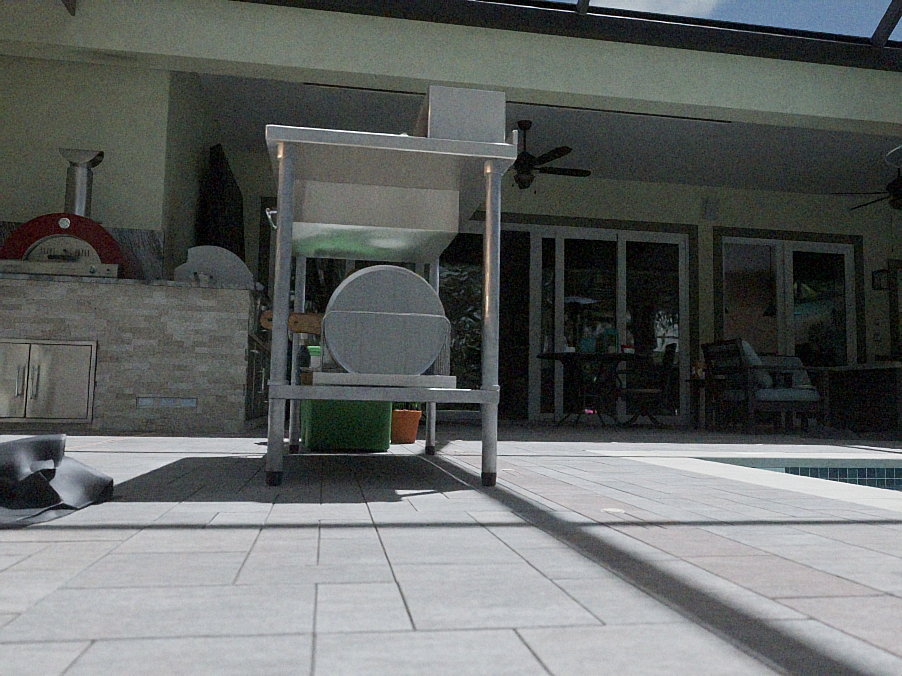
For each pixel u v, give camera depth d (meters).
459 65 5.497
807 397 6.372
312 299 13.961
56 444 1.446
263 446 3.365
